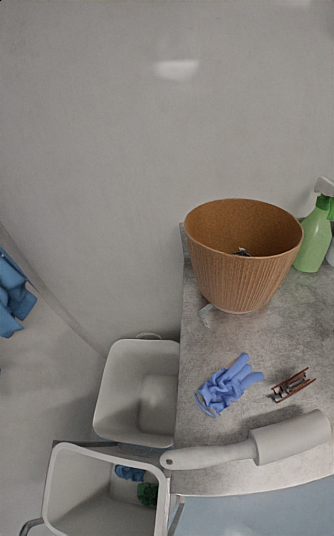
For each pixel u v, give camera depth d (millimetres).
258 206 333
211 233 384
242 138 295
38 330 637
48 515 180
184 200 404
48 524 153
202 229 365
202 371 281
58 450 339
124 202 416
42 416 540
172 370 1012
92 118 279
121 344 806
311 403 203
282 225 307
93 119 281
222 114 267
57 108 255
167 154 333
